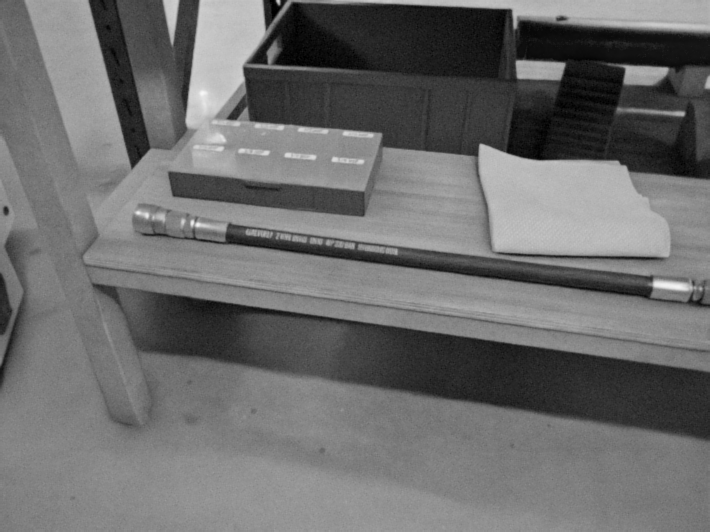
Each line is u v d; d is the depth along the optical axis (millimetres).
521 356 978
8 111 591
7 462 848
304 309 673
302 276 662
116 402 849
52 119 617
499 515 786
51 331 1027
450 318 639
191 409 910
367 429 882
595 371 955
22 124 597
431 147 1028
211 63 1801
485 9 1159
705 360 605
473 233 713
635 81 1321
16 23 554
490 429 880
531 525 776
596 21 1245
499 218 689
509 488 813
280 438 872
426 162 825
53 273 1133
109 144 1469
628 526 774
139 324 1037
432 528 775
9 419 899
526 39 1253
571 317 614
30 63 577
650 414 896
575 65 1141
